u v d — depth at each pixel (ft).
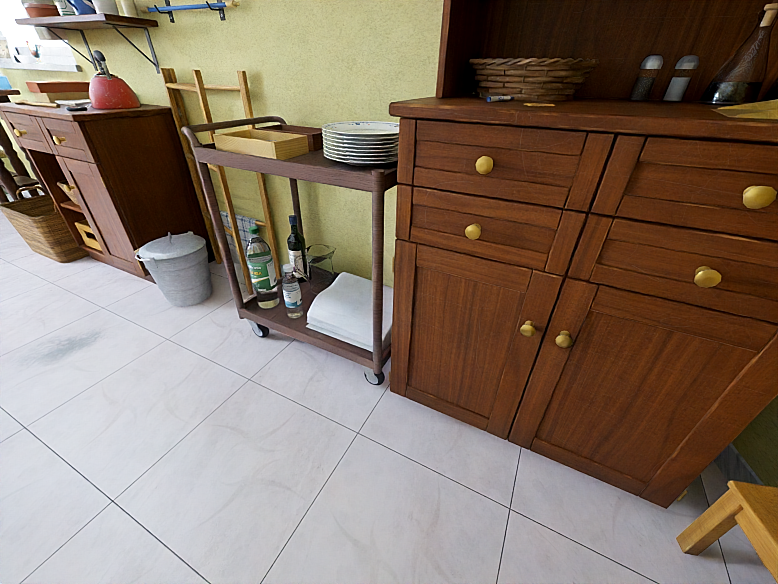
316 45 3.681
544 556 2.540
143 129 4.727
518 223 2.161
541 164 1.944
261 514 2.744
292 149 3.239
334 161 3.155
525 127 1.881
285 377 3.959
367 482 2.967
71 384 3.831
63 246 6.003
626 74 2.618
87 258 6.318
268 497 2.852
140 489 2.895
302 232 4.947
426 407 3.637
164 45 4.642
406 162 2.287
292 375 3.986
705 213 1.700
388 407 3.628
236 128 4.756
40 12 4.677
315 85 3.906
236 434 3.335
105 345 4.369
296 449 3.213
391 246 4.496
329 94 3.879
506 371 2.744
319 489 2.911
